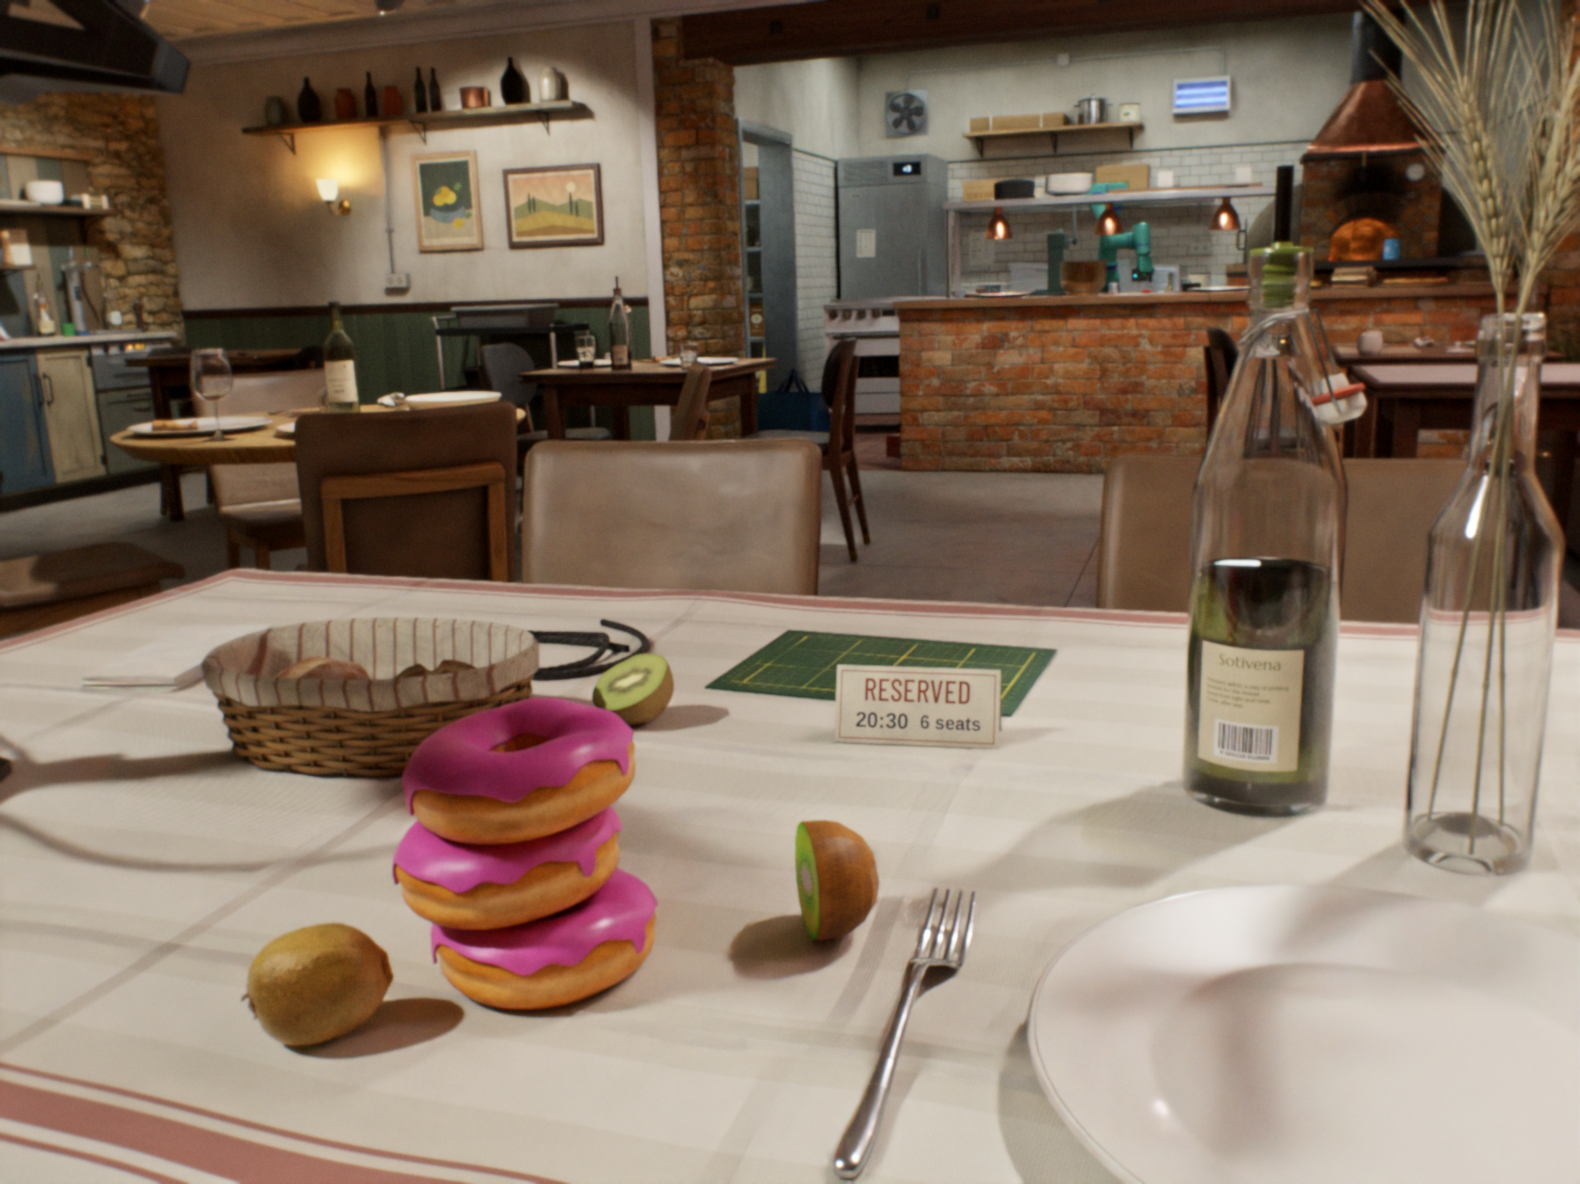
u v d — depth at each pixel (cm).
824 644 111.5
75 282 768.0
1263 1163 44.1
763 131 871.1
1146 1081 48.6
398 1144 47.4
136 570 301.3
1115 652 107.2
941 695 87.1
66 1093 51.2
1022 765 83.1
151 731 95.1
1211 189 668.3
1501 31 917.2
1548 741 84.2
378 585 140.2
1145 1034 51.7
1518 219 835.4
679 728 92.2
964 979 57.9
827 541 546.3
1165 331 682.5
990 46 1051.8
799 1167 45.8
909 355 727.6
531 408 806.0
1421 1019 52.2
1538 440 491.7
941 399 727.4
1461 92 60.6
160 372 631.8
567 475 186.9
